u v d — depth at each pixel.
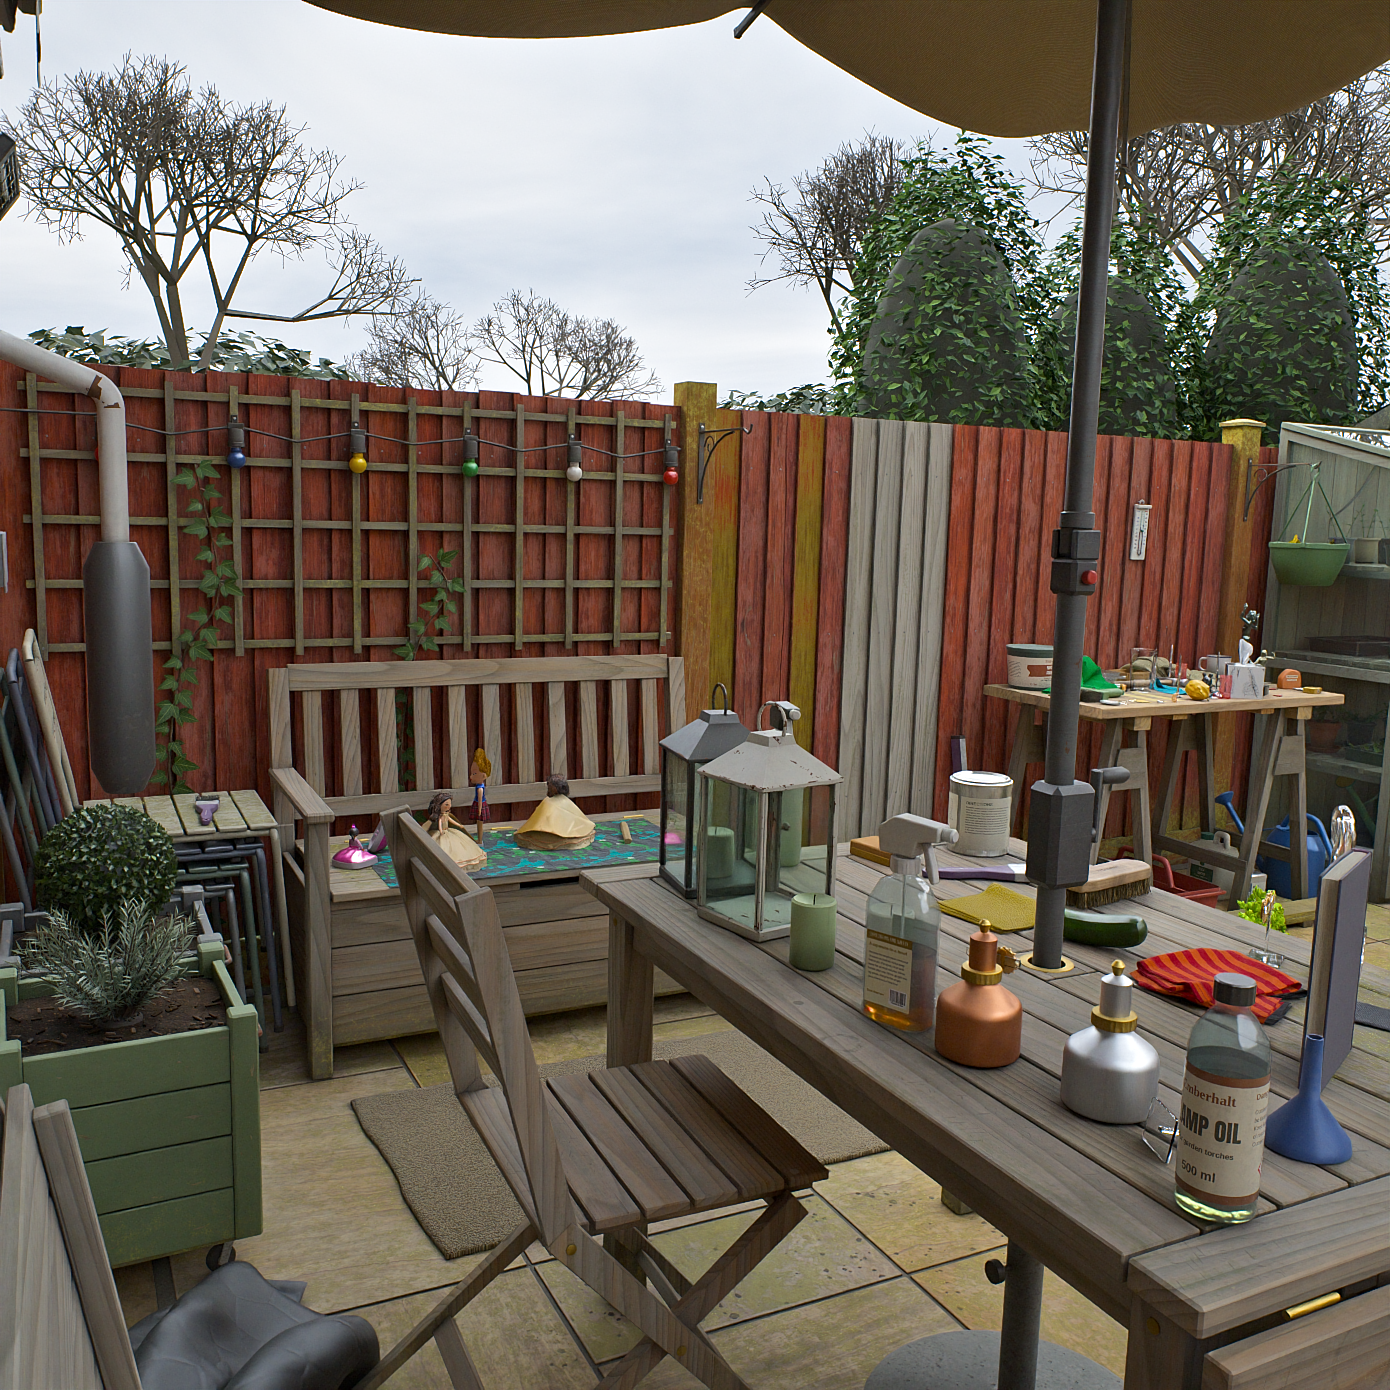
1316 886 4.615
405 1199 2.468
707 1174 1.703
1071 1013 1.563
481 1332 2.087
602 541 3.788
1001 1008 1.393
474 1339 2.069
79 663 3.207
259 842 2.998
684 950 1.773
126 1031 2.192
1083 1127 1.269
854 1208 2.496
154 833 2.563
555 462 3.680
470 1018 1.730
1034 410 10.602
